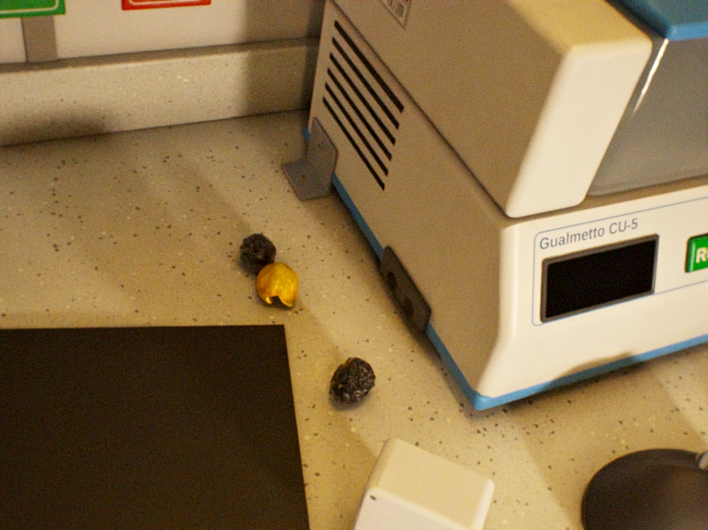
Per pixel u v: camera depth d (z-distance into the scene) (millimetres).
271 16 733
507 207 477
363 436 546
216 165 723
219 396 546
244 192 703
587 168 473
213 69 728
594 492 520
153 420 525
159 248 640
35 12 586
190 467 505
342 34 630
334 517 501
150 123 741
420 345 611
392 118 582
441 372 595
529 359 534
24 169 681
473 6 468
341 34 632
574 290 514
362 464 531
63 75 673
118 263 623
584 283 516
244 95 762
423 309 587
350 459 532
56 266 611
